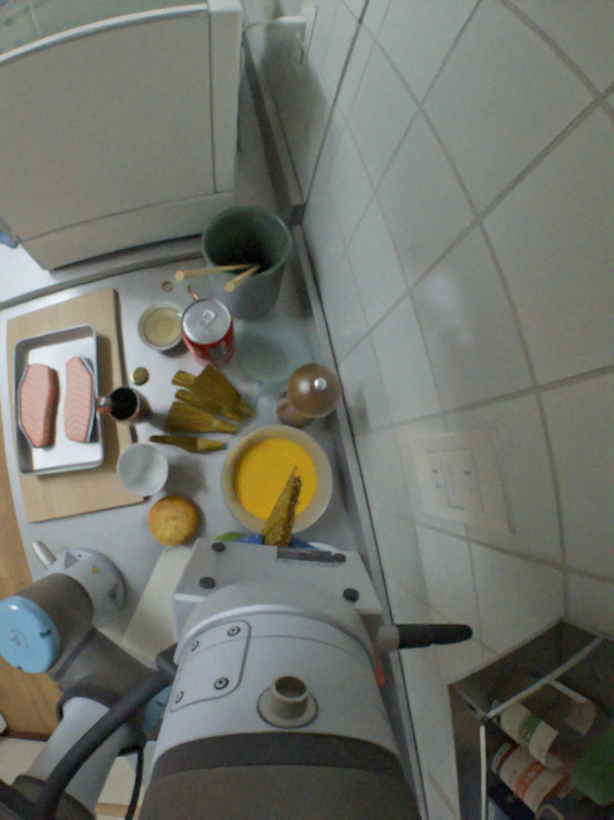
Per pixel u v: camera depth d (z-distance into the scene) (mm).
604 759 66
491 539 225
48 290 487
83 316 487
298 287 567
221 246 481
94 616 380
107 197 374
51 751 160
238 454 488
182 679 75
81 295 491
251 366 544
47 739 895
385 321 327
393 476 384
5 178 263
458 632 126
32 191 304
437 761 361
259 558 142
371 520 500
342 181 340
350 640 93
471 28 113
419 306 264
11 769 639
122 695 264
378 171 264
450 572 289
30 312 469
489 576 231
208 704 61
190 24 183
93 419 454
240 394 502
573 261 124
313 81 323
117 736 223
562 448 154
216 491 510
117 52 186
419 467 310
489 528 219
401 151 223
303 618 93
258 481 494
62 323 479
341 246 390
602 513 132
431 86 165
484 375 207
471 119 149
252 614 93
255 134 584
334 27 233
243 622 89
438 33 135
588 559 140
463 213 185
